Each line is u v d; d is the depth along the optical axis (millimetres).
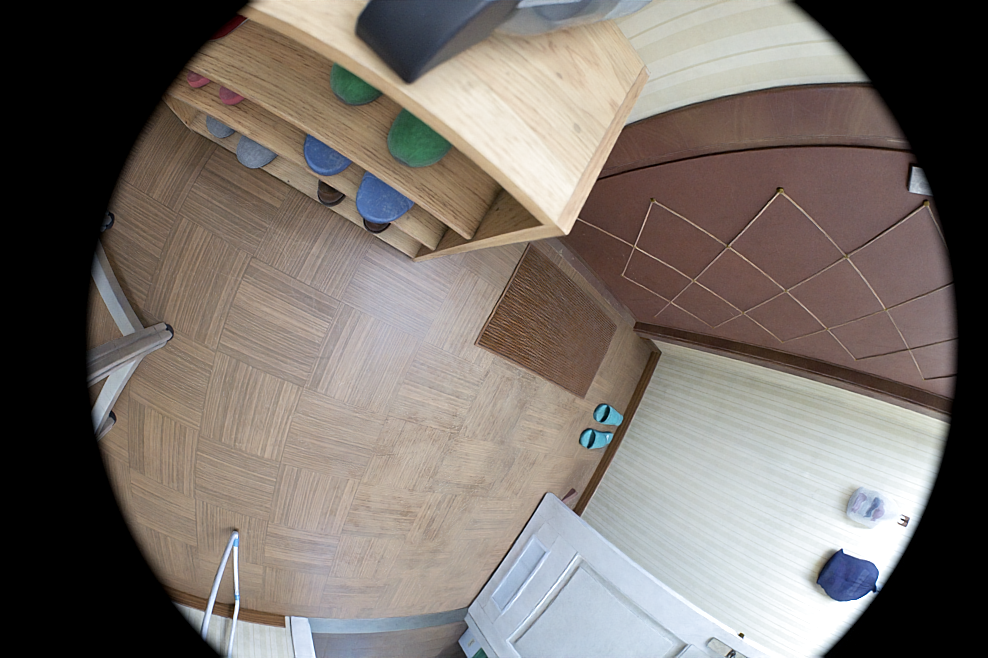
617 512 1222
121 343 170
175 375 351
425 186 295
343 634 694
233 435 459
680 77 228
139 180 190
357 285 595
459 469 884
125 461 229
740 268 540
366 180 368
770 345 759
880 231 202
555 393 1073
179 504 342
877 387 448
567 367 1070
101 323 183
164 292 310
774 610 506
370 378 659
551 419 1095
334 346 591
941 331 167
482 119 154
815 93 125
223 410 440
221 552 415
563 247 932
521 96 164
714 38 154
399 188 282
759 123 212
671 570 903
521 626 878
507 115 163
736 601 639
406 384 720
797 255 389
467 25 86
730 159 321
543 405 1049
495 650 856
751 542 736
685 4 132
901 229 163
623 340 1274
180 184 276
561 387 1068
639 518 1131
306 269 518
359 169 371
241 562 456
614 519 1214
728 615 624
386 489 739
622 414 1432
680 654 475
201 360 395
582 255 922
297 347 538
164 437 329
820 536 538
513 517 1109
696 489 1013
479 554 1043
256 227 426
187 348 368
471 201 333
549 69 169
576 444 1241
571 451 1231
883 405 472
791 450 784
